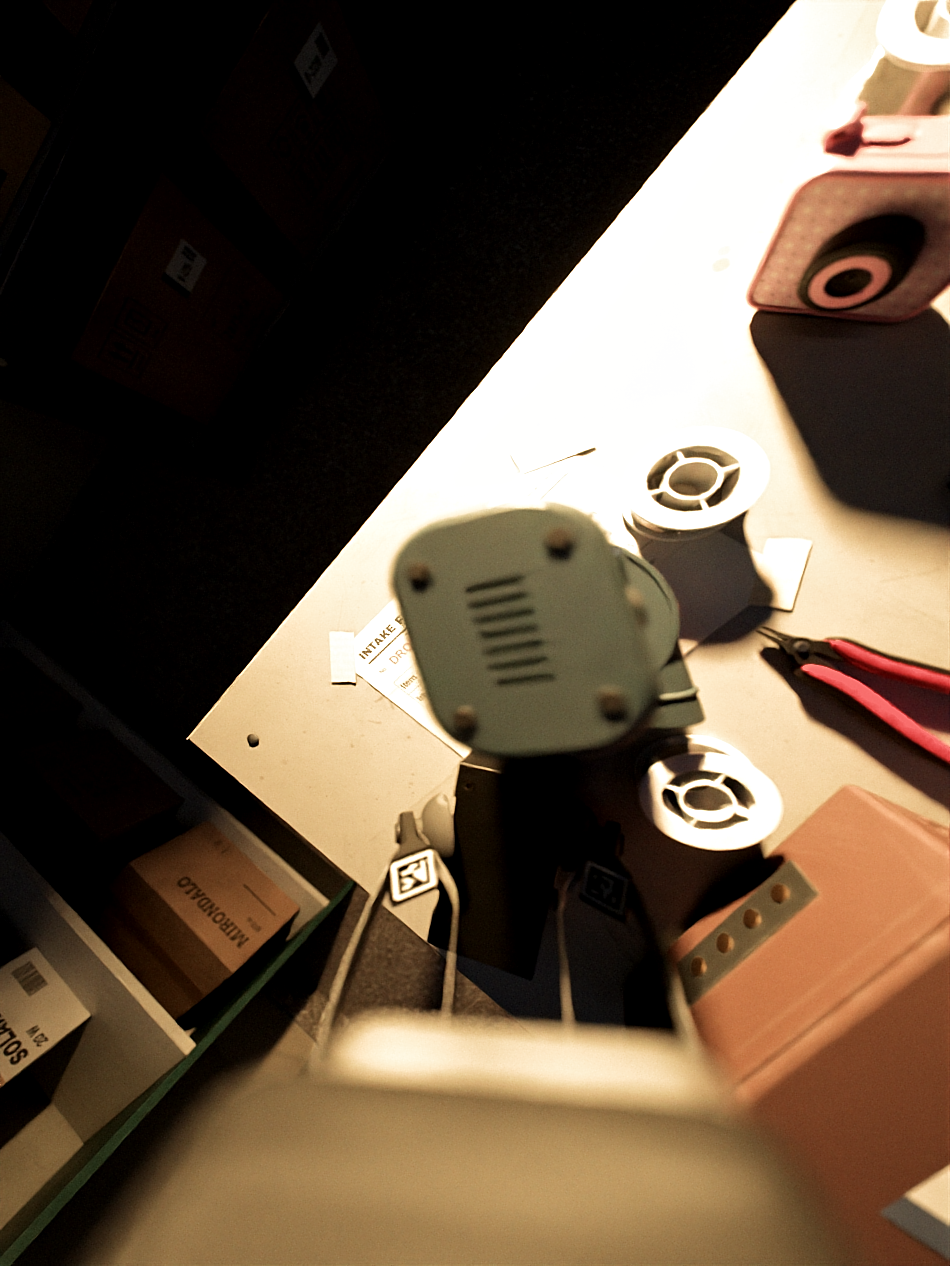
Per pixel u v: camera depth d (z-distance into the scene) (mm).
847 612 179
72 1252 682
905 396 171
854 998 120
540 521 88
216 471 1092
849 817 163
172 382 898
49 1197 544
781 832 190
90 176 599
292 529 1143
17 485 1137
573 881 159
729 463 170
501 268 948
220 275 827
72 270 655
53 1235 686
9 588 1328
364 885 256
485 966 235
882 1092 117
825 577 181
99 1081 742
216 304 856
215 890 972
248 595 1196
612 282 201
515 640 91
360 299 1053
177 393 920
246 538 1189
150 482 1286
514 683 93
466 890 194
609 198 877
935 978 112
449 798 237
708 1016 156
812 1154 123
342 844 259
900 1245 117
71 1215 709
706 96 818
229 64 650
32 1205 606
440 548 95
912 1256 117
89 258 727
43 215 596
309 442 1115
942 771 172
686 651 197
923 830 139
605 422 204
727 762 169
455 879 195
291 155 770
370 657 247
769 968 148
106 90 555
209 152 716
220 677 1240
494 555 92
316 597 257
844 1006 121
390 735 246
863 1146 119
